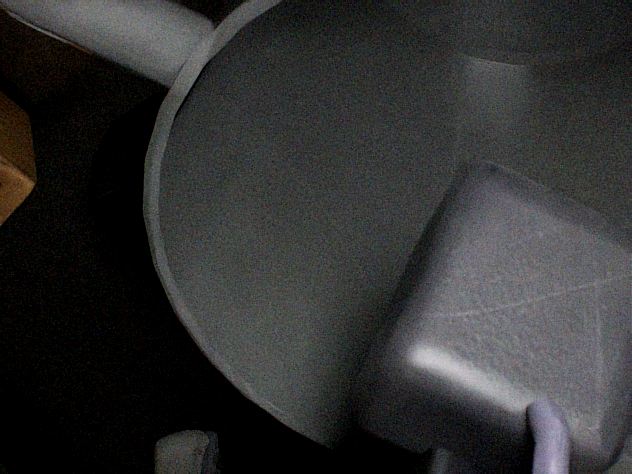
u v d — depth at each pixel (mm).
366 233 364
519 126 333
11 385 433
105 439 441
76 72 348
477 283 117
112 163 302
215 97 314
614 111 325
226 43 334
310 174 355
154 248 307
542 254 119
